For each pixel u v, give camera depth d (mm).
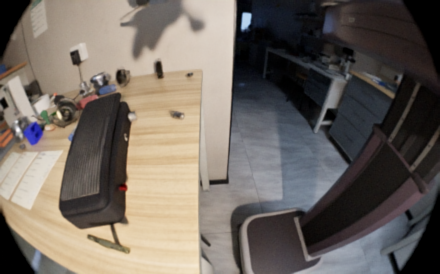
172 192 169
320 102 1497
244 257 565
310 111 2130
